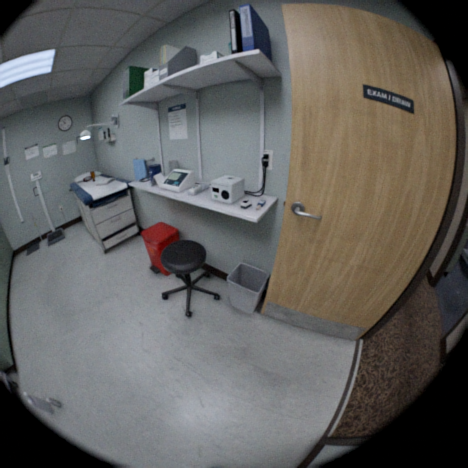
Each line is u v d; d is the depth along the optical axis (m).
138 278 1.573
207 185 1.117
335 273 0.739
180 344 0.972
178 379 0.712
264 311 1.166
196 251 1.213
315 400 0.445
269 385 0.647
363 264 0.627
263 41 0.515
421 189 0.348
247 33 0.433
